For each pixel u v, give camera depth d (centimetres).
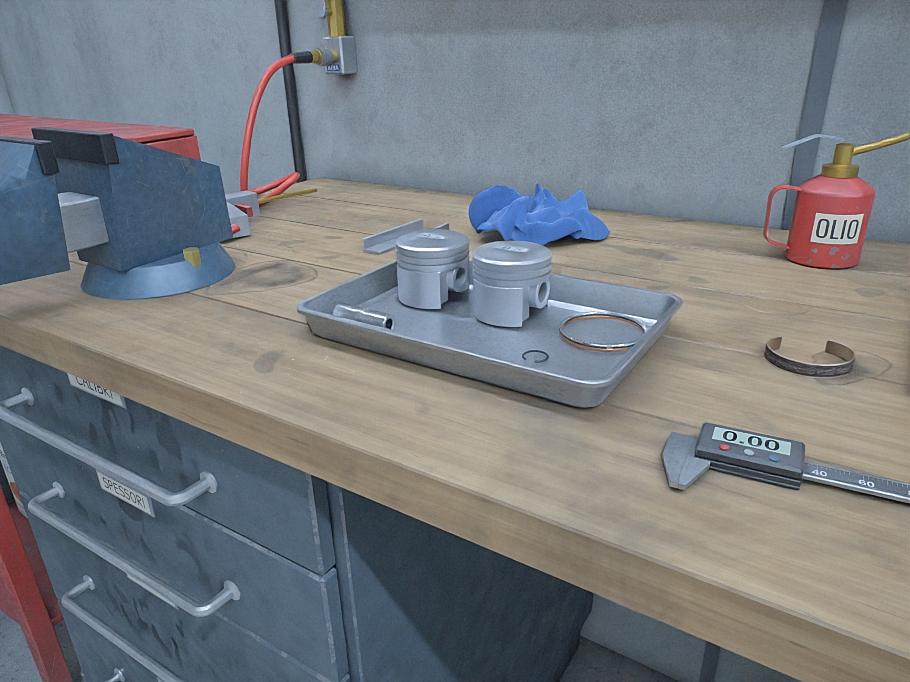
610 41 94.3
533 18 99.1
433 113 114.2
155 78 149.9
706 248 83.2
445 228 90.7
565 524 37.3
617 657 135.5
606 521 37.4
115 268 71.5
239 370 55.7
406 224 91.0
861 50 79.4
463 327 62.4
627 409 48.5
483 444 44.7
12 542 113.0
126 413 66.5
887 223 84.3
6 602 127.2
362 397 51.0
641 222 95.3
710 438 42.1
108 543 81.7
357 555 59.6
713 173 93.2
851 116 82.3
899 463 41.7
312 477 53.8
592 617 136.8
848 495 39.0
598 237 86.4
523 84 103.6
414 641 72.3
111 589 86.9
